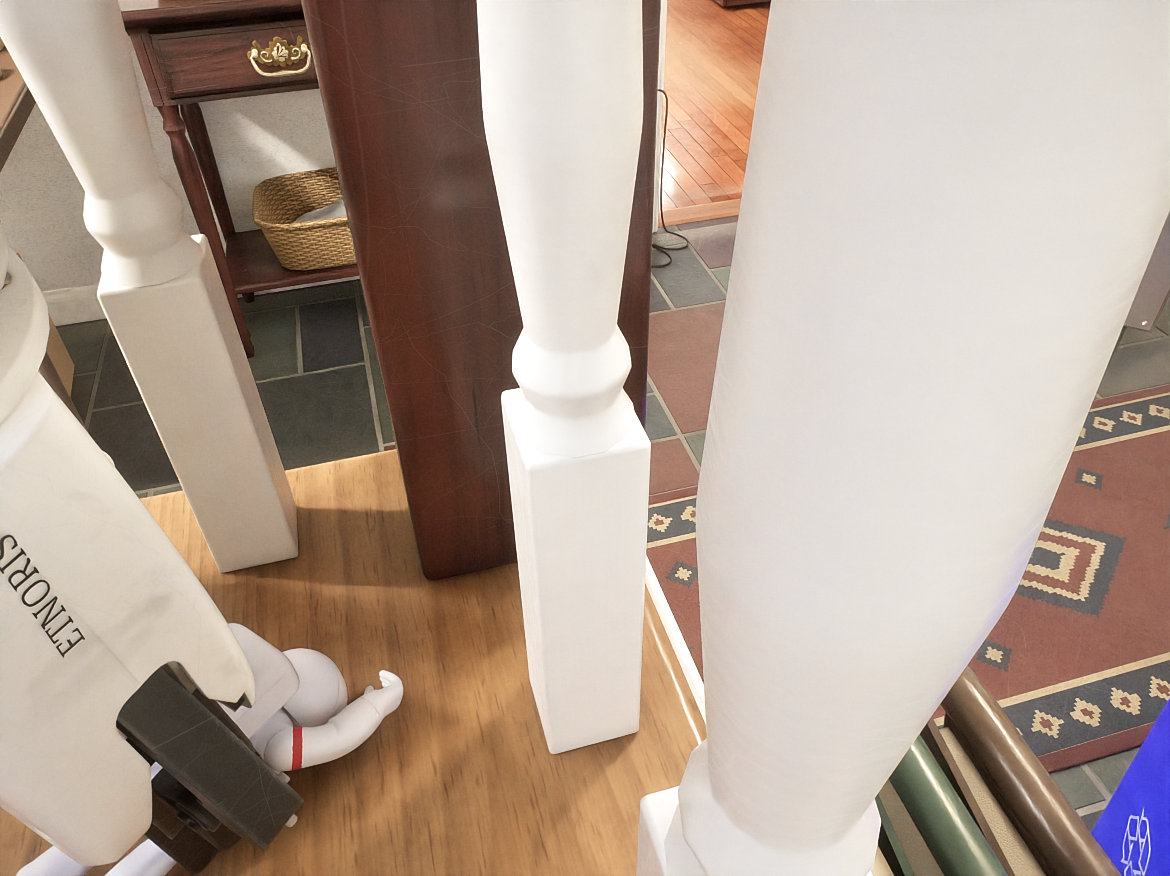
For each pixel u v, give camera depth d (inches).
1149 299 70.55
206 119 79.28
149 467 71.27
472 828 10.74
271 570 13.89
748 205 2.55
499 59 6.00
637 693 11.01
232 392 11.82
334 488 15.25
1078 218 2.00
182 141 68.68
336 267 79.82
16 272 5.85
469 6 8.49
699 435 72.88
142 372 11.28
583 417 8.05
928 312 2.17
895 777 15.13
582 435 8.11
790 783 3.83
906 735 3.54
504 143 6.37
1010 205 1.97
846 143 2.05
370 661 12.58
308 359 82.02
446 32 8.58
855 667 3.07
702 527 3.37
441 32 8.57
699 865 5.07
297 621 13.13
